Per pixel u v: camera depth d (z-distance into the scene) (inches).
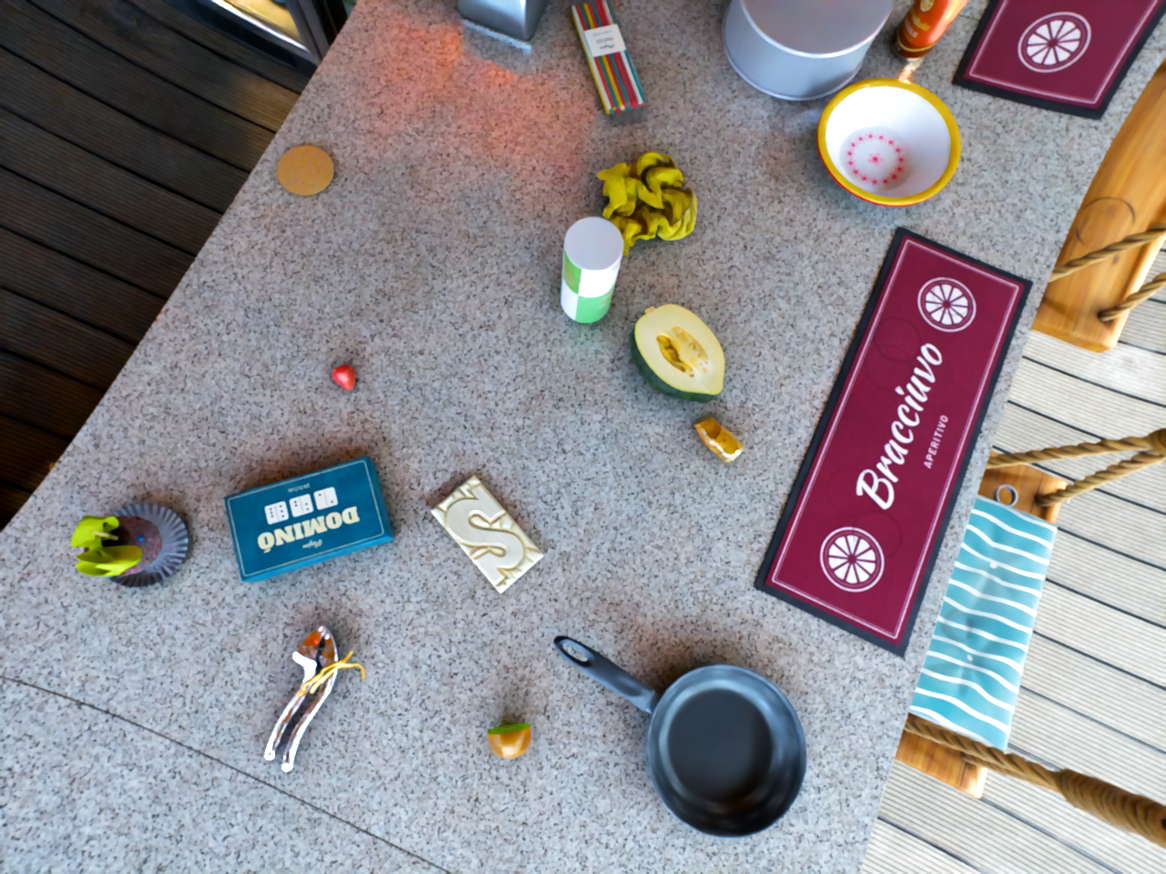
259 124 81.96
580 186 40.91
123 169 80.61
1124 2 44.65
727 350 39.08
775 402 38.53
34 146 79.47
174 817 32.48
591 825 33.26
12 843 32.22
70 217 78.01
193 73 82.78
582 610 35.45
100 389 74.91
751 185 41.51
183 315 37.88
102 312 75.77
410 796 33.13
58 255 76.94
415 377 37.78
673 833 33.37
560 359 38.45
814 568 36.39
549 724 34.16
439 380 37.81
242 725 33.45
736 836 32.05
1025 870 68.32
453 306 38.82
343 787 33.07
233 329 37.85
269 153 40.33
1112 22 44.43
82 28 82.90
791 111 42.80
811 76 41.28
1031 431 78.27
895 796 68.97
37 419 72.86
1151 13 44.49
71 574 34.61
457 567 35.61
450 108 41.62
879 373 39.04
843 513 37.14
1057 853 68.78
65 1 83.30
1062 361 80.34
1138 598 74.70
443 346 38.26
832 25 40.17
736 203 41.18
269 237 39.16
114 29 83.16
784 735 34.05
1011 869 68.24
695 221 40.78
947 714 45.45
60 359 74.38
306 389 37.31
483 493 36.01
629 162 41.43
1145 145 57.57
